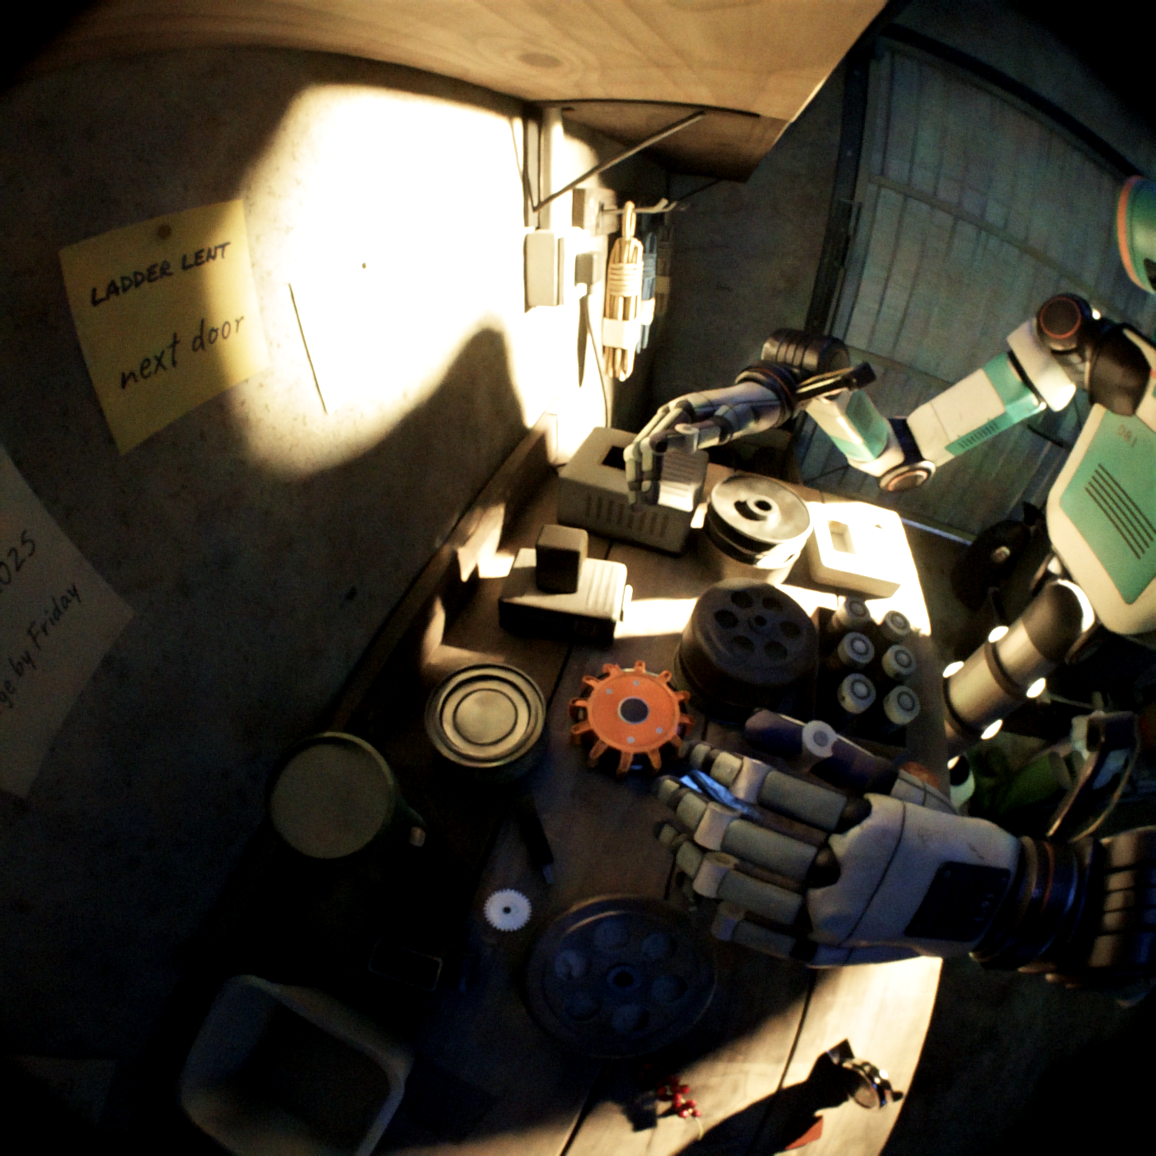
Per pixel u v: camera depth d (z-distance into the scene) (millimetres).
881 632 381
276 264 163
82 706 120
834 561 472
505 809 332
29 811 83
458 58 148
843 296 1273
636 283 590
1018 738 1037
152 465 142
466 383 392
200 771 191
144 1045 88
